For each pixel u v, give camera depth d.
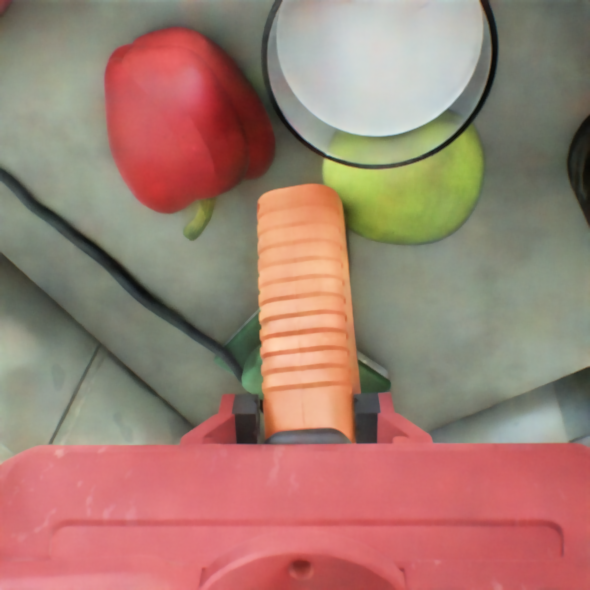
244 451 0.237
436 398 0.508
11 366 0.447
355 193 0.341
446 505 0.211
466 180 0.338
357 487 0.220
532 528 0.205
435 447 0.237
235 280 0.468
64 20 0.382
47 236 0.464
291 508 0.212
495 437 0.538
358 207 0.344
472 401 0.506
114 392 0.509
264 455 0.235
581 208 0.376
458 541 0.201
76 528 0.211
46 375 0.466
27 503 0.216
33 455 0.238
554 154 0.395
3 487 0.219
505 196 0.413
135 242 0.460
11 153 0.432
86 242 0.459
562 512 0.207
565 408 0.512
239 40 0.378
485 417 0.559
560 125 0.385
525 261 0.436
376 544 0.201
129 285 0.471
